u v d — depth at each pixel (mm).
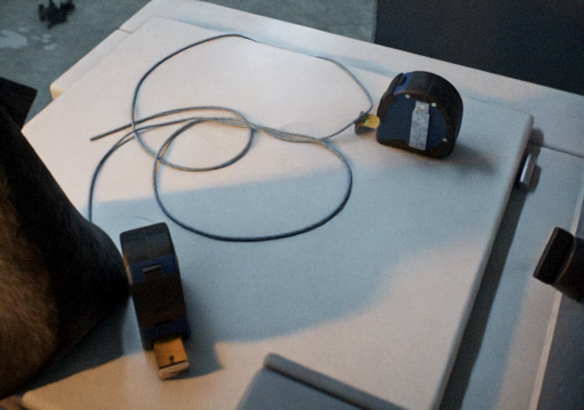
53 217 486
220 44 823
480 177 656
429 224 613
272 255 588
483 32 1842
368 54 839
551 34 1765
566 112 756
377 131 683
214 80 771
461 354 539
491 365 532
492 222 615
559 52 1783
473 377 525
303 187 647
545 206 654
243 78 773
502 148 686
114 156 680
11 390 494
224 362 514
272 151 684
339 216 620
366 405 224
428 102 639
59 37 2523
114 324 539
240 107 735
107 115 727
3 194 467
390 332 532
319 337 529
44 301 493
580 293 506
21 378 497
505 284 588
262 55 806
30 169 475
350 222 615
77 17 2623
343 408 222
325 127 711
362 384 501
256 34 873
